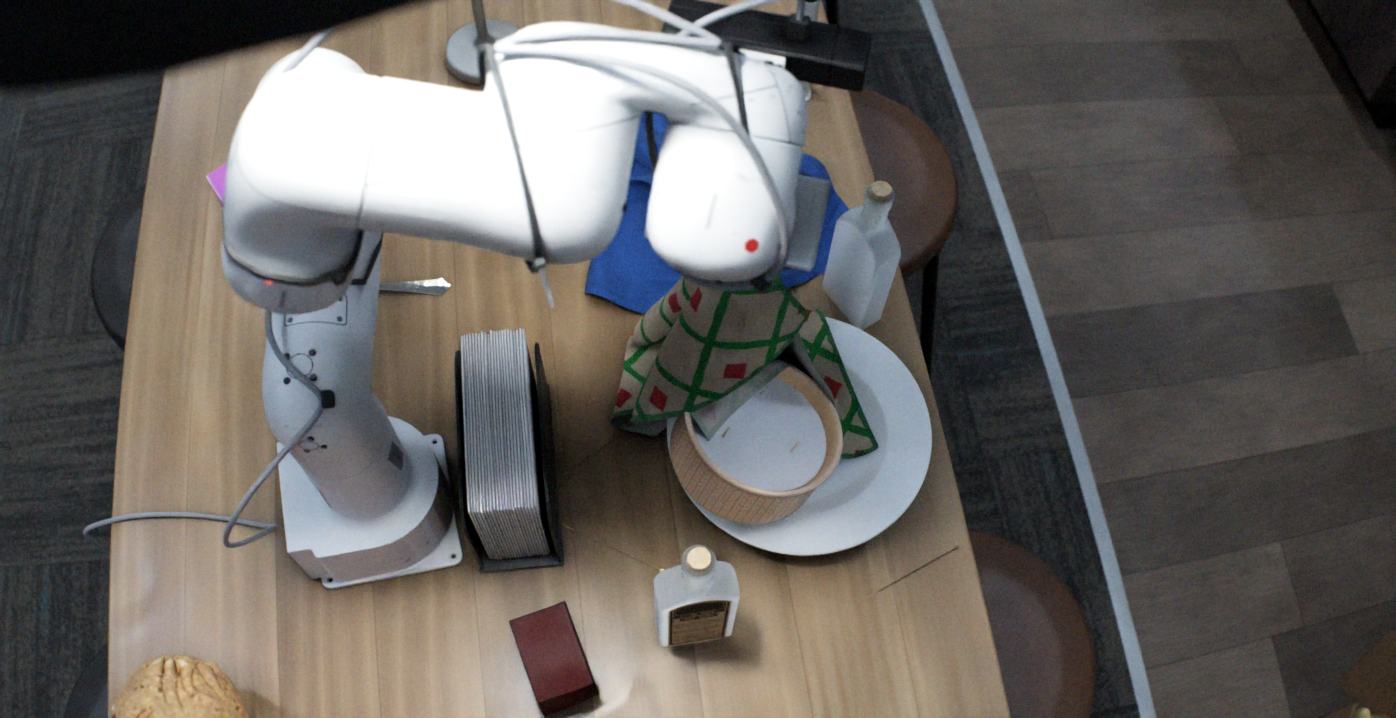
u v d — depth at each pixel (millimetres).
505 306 1119
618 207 589
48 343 2127
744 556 1002
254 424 1053
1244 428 2085
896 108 1598
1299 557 1955
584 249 587
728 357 896
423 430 1054
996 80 2490
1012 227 2297
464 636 962
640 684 946
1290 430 2083
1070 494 2018
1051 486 2025
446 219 558
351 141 528
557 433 1056
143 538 993
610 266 1133
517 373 943
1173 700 1830
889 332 1113
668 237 597
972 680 949
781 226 593
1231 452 2060
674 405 940
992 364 2144
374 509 909
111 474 1996
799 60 665
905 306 1128
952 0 2610
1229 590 1926
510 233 569
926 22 2571
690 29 570
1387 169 2421
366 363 805
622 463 1043
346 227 564
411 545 949
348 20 222
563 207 565
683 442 950
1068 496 2016
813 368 968
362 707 928
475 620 969
